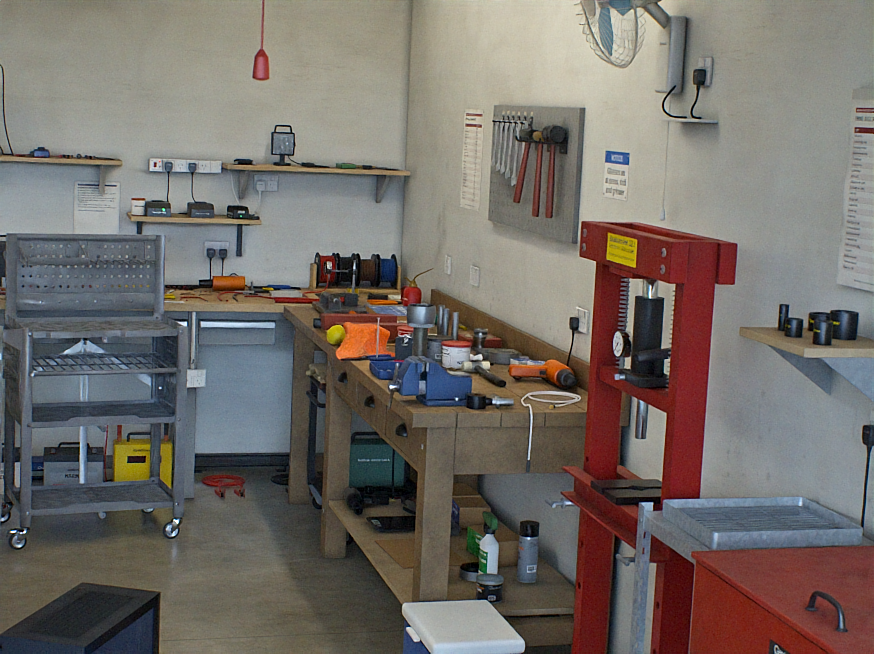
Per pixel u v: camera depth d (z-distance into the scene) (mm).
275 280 7610
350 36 7532
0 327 5533
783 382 3856
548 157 5534
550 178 5372
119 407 6545
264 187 7521
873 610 2788
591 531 4301
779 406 3875
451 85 6871
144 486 6664
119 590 4107
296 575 5970
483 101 6391
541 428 4762
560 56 5481
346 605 5640
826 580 2959
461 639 4372
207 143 7429
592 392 4259
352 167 7399
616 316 4228
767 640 2806
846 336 3415
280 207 7564
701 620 3077
